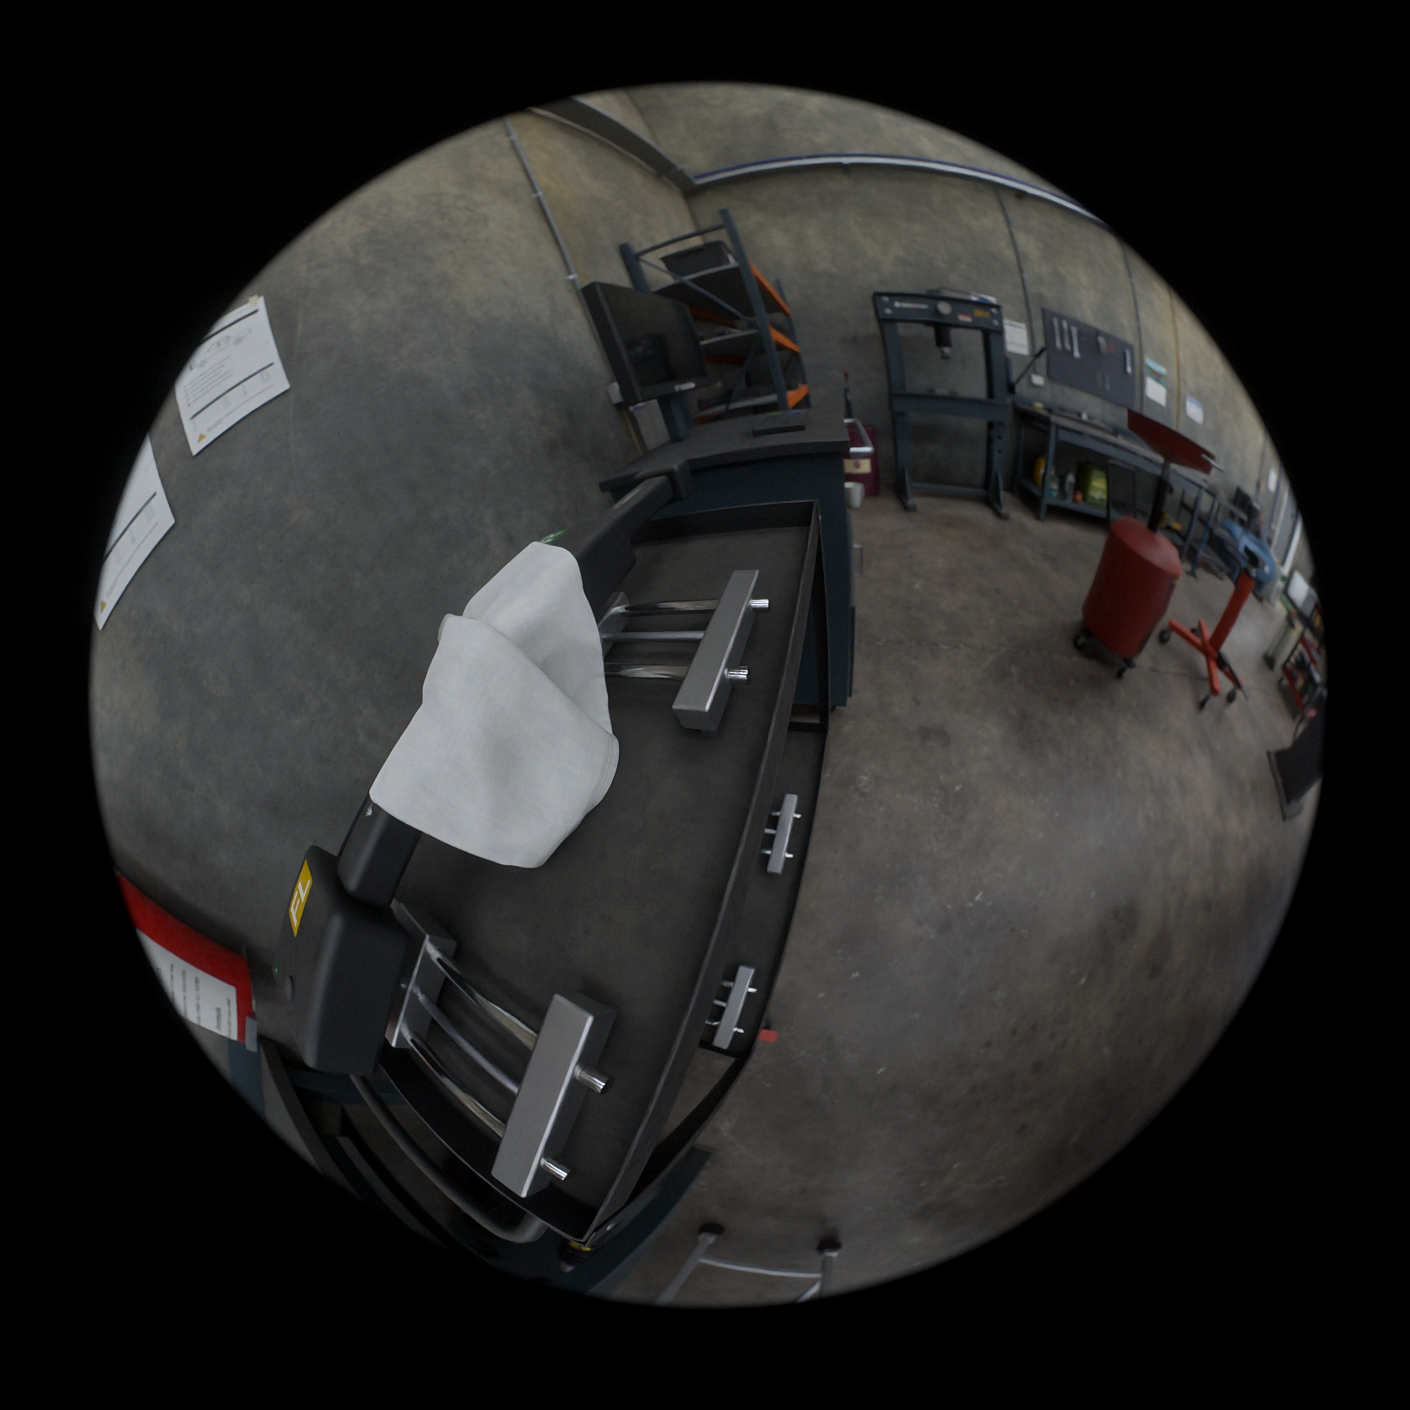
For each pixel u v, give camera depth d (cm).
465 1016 18.8
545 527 79.5
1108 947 37.7
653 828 29.3
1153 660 80.9
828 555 73.7
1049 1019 35.1
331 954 9.3
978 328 102.2
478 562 63.4
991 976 53.7
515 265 35.6
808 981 71.6
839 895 85.4
